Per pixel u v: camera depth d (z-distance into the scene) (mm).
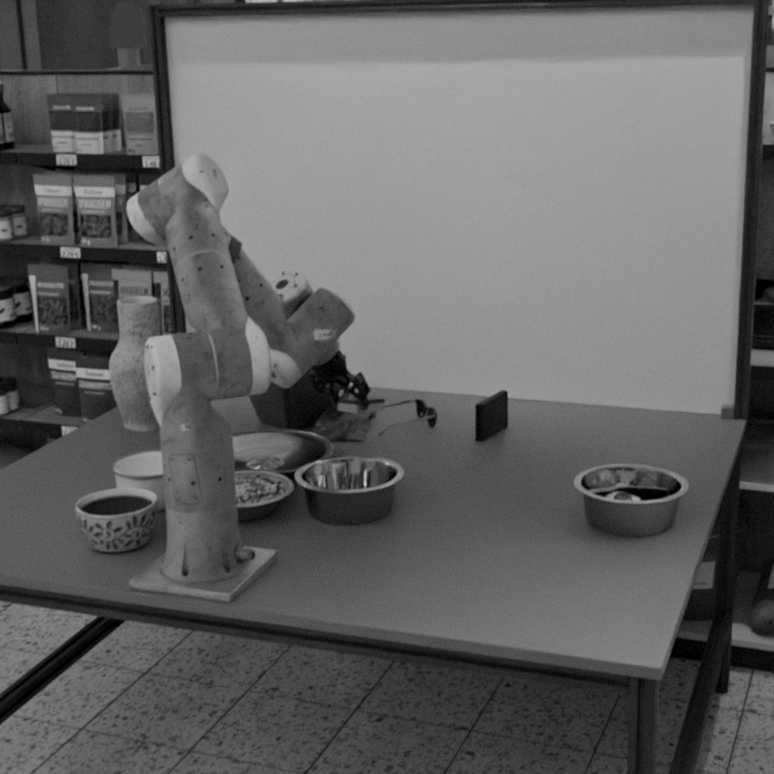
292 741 3184
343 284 3453
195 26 3400
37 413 4227
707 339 3167
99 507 2571
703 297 3144
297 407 3125
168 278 3592
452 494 2738
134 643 3692
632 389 3264
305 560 2435
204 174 2445
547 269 3255
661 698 3334
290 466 2860
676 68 3025
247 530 2580
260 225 3489
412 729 3222
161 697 3402
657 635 2118
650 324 3205
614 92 3086
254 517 2623
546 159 3183
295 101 3362
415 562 2414
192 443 2256
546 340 3306
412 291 3393
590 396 3306
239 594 2303
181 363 2218
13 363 4569
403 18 3209
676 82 3033
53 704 3381
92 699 3400
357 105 3309
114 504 2585
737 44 2966
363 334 3472
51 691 3445
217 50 3397
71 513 2690
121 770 3082
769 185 3508
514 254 3274
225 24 3370
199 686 3451
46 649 3671
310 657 3588
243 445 2984
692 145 3058
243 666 3549
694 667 3482
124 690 3441
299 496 2750
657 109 3063
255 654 3612
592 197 3170
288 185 3431
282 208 3454
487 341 3360
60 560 2463
